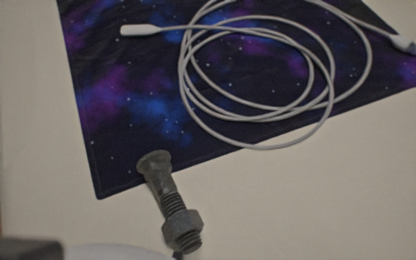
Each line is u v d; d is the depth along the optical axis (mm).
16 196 244
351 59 297
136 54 318
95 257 83
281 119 263
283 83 287
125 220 229
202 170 246
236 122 267
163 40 327
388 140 250
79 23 350
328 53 298
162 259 90
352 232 215
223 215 226
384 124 258
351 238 213
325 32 318
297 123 263
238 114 271
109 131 270
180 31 333
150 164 224
